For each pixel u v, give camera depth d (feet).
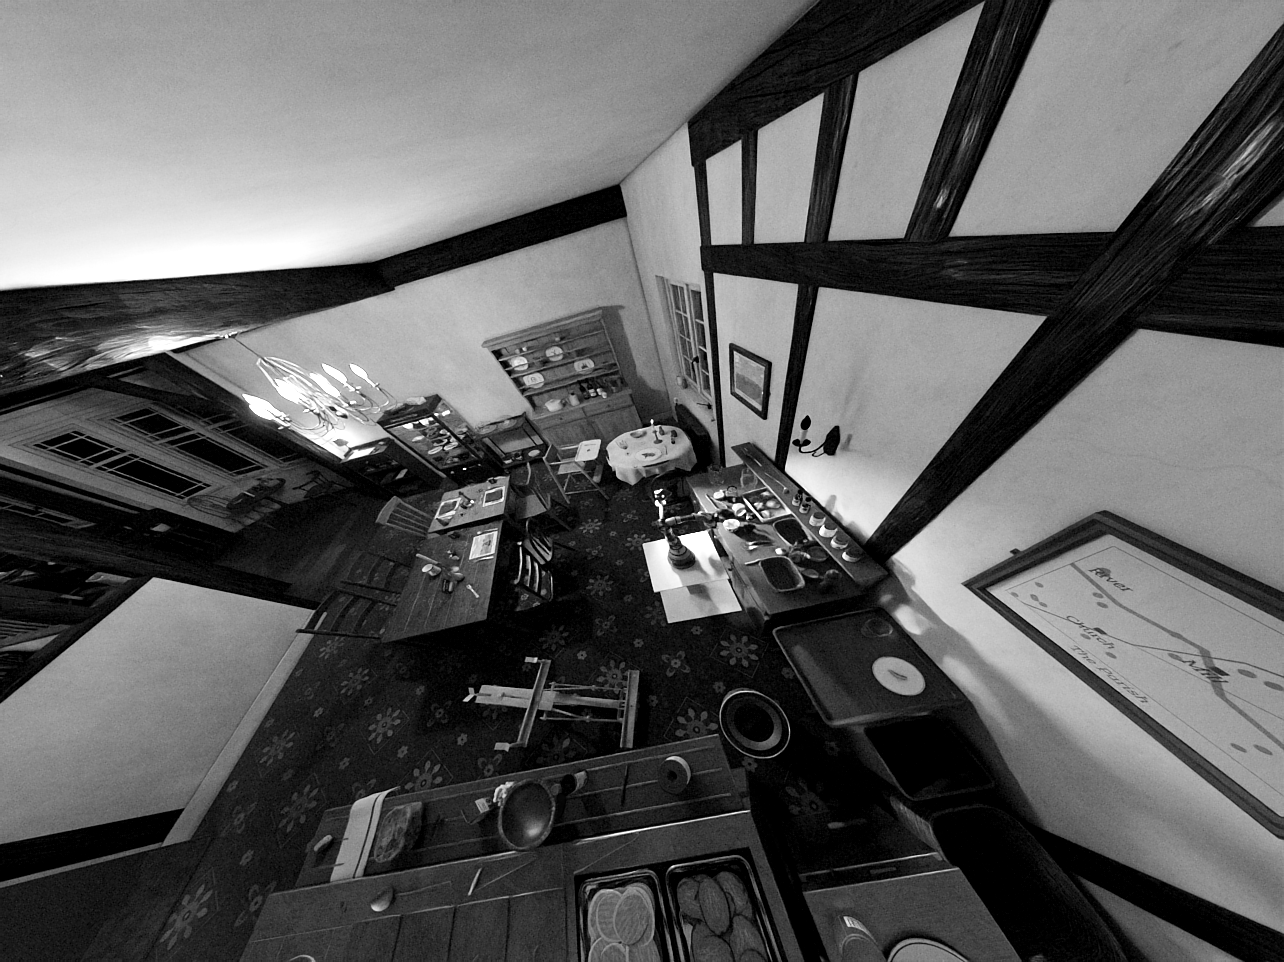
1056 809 3.195
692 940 2.745
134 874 5.641
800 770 5.322
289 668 9.274
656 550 6.811
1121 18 1.262
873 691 4.087
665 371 12.840
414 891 3.407
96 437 13.240
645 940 2.792
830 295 3.225
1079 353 1.720
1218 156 1.178
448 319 10.480
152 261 3.355
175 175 1.962
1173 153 1.275
